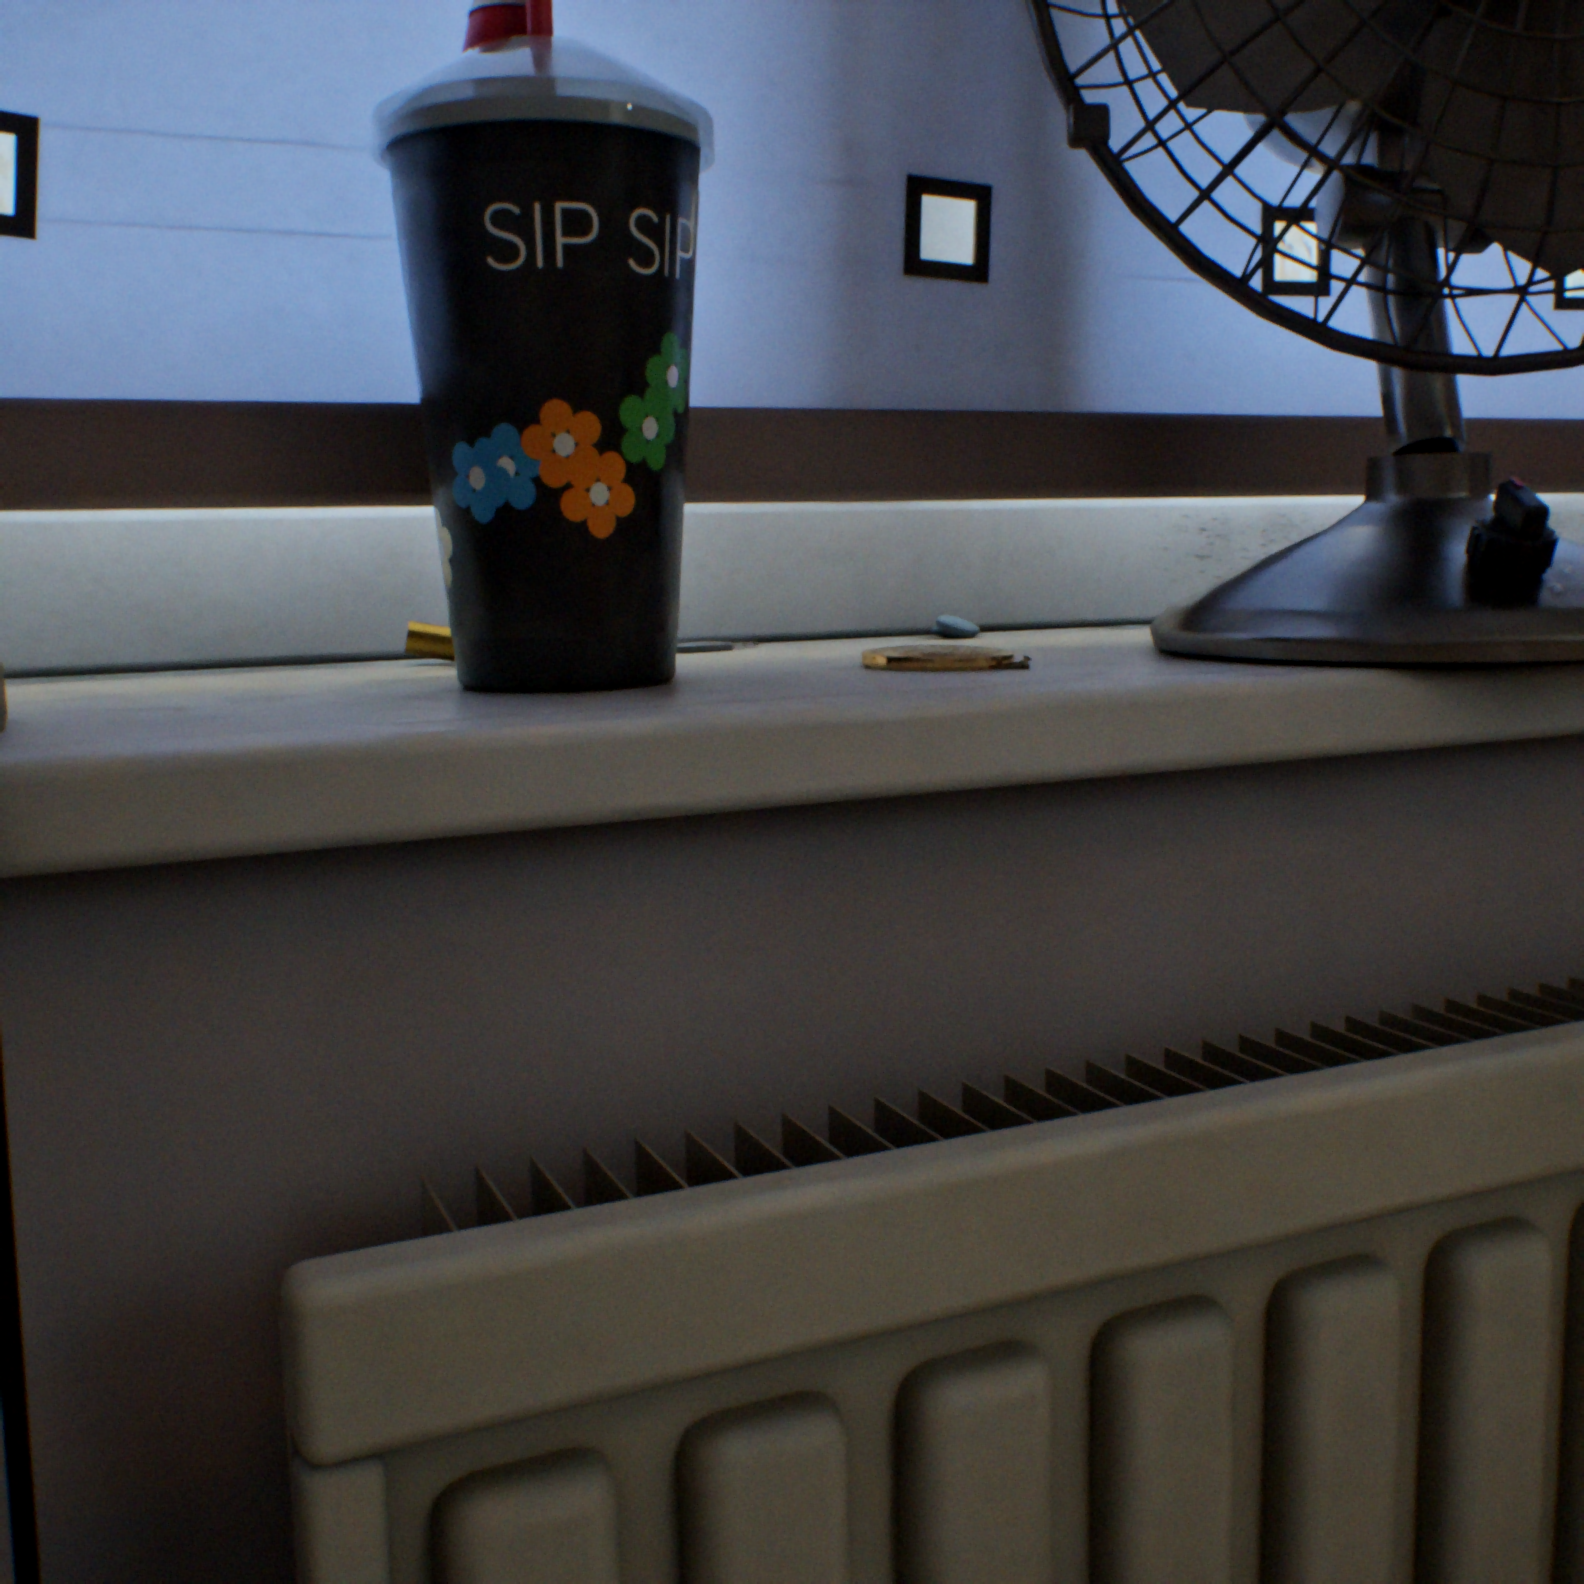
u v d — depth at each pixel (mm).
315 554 580
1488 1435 431
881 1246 345
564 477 435
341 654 588
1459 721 480
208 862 372
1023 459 606
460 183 421
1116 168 482
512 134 416
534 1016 408
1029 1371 370
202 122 489
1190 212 478
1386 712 468
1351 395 674
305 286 506
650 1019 421
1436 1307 428
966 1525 366
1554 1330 453
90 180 479
